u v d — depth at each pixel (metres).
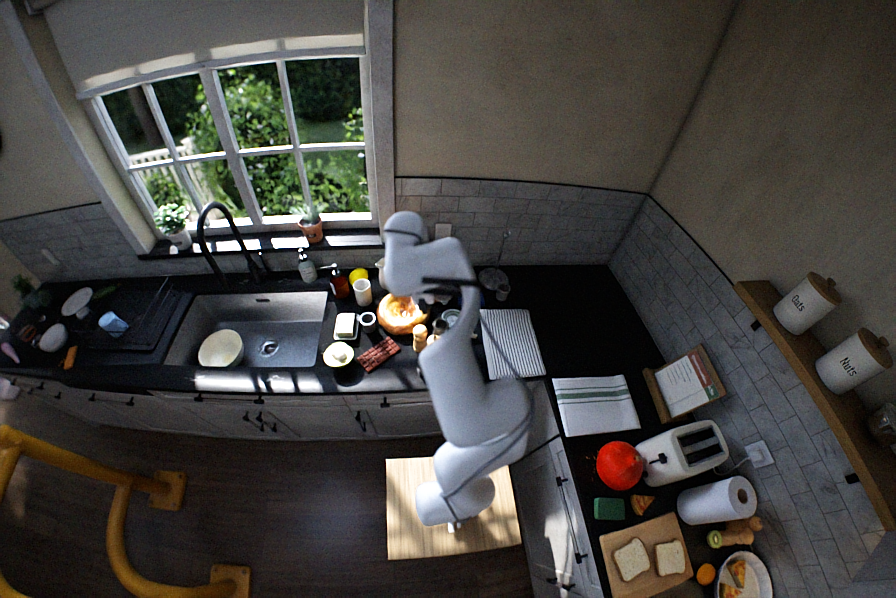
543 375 1.073
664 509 0.738
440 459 0.450
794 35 0.467
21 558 0.649
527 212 1.247
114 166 0.850
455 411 0.397
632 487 0.795
